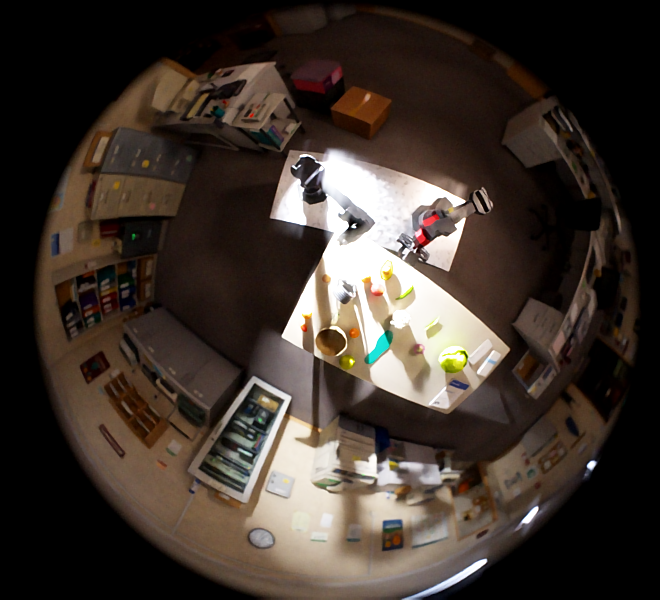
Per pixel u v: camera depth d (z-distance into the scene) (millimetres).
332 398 2267
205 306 2040
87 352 785
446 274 1590
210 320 2102
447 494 1847
